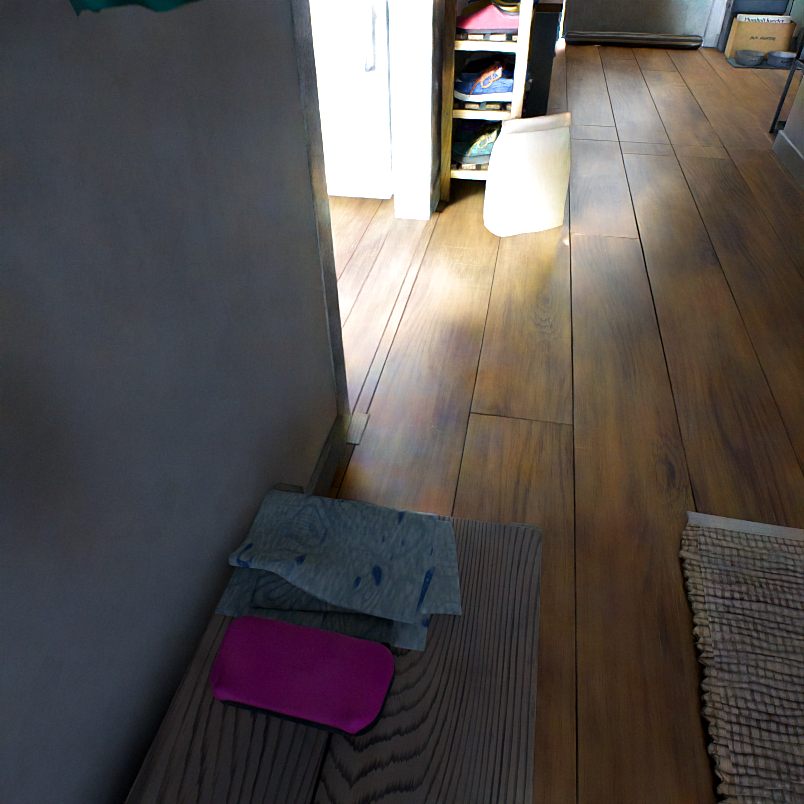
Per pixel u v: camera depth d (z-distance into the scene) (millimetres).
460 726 475
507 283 1558
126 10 408
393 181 1905
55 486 398
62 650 423
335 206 1939
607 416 1173
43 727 412
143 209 456
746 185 2027
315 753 462
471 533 615
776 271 1588
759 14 3397
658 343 1351
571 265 1625
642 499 1017
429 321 1432
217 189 563
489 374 1277
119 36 405
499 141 1637
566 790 694
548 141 1639
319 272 887
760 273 1580
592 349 1338
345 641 504
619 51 3603
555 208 1758
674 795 687
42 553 393
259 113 629
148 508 513
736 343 1347
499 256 1669
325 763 456
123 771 519
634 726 745
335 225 1833
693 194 1974
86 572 440
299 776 450
